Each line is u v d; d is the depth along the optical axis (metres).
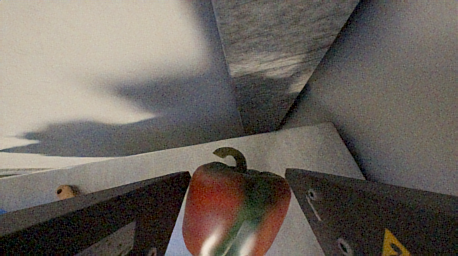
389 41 0.092
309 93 0.201
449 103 0.074
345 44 0.123
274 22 0.093
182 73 0.140
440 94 0.077
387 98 0.103
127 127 0.256
